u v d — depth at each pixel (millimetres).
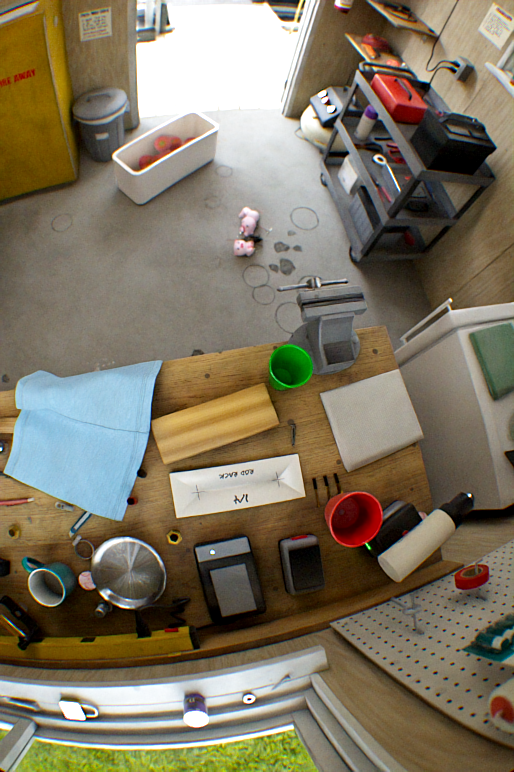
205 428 807
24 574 693
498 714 174
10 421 755
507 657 258
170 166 1873
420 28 1266
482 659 343
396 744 255
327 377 914
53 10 977
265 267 1993
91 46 1446
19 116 1350
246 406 831
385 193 1667
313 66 1934
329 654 557
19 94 1227
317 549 745
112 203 1979
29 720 367
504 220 1404
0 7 879
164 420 799
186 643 642
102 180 2013
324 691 432
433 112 1190
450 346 1111
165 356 1798
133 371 795
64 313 1780
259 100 2372
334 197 2001
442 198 1726
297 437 868
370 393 909
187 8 2772
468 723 223
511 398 1038
